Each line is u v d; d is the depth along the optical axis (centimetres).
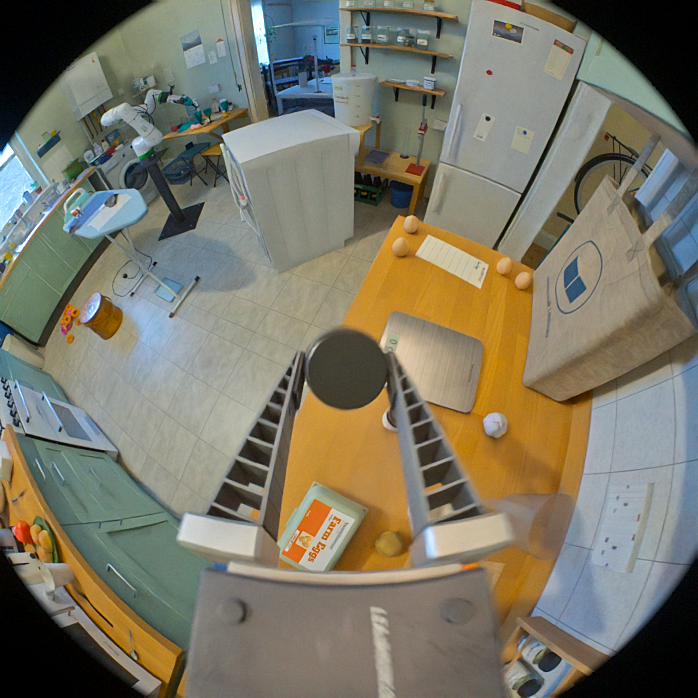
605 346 28.7
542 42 35.6
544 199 110.8
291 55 303.8
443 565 5.5
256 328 158.5
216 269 178.4
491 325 56.9
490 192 129.2
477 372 50.6
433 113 138.0
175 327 159.4
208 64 122.1
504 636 25.8
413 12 59.4
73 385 139.6
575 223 41.4
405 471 9.6
